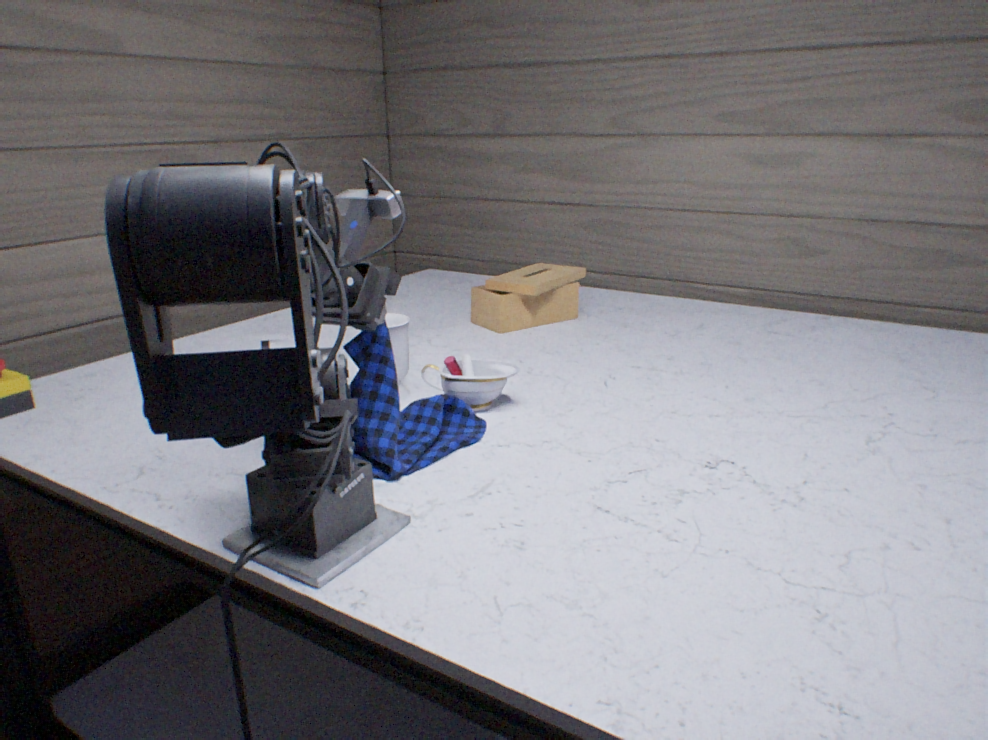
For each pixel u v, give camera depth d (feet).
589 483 2.838
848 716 1.719
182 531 2.540
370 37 6.525
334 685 4.511
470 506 2.681
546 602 2.142
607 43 5.570
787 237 5.279
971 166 4.571
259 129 5.683
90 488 2.849
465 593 2.188
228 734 4.157
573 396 3.730
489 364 3.682
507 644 1.972
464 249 6.841
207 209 1.078
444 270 7.039
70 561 4.964
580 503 2.691
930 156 4.672
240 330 4.998
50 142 4.412
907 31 4.547
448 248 6.937
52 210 4.488
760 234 5.374
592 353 4.409
